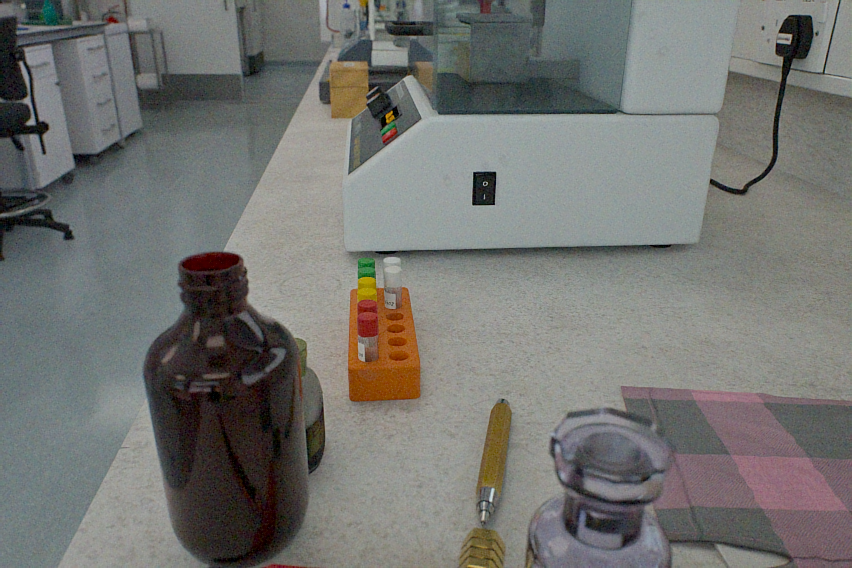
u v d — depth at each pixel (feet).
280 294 1.898
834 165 2.930
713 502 1.117
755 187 3.006
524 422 1.349
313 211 2.607
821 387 1.482
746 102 3.589
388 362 1.402
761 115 3.457
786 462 1.215
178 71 23.474
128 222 11.788
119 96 17.309
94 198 13.091
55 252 10.425
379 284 1.970
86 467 5.786
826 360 1.592
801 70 2.828
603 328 1.729
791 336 1.701
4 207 10.684
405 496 1.148
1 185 12.543
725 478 1.173
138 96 23.860
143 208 12.540
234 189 13.789
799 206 2.745
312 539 1.056
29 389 6.890
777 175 3.210
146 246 10.712
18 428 6.282
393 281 1.608
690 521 1.080
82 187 13.793
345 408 1.386
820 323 1.770
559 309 1.830
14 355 7.517
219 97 23.937
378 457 1.243
